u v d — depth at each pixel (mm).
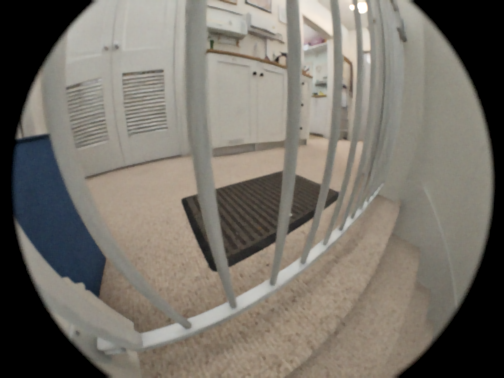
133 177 783
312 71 2980
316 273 265
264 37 1164
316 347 135
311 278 255
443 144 305
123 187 647
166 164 1016
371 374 112
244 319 187
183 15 713
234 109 1089
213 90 935
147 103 945
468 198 227
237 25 982
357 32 101
